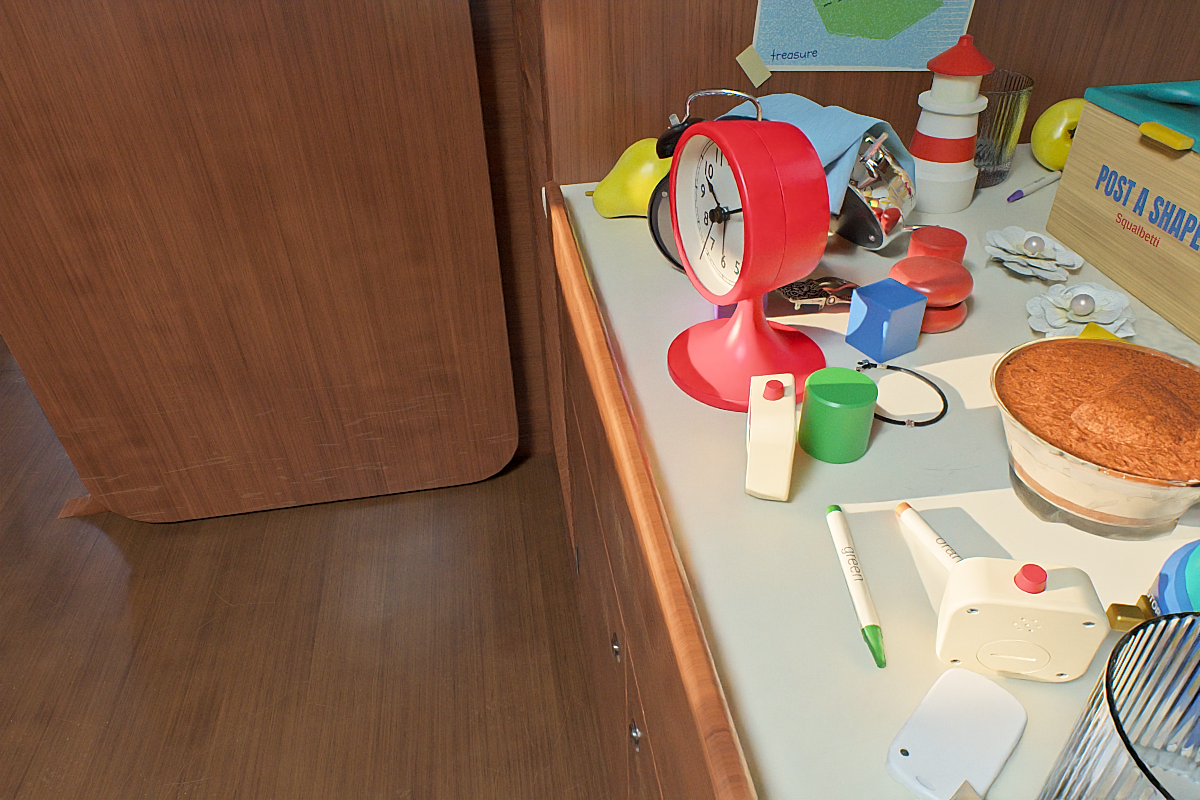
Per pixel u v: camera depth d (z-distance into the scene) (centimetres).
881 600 36.3
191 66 104.6
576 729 112.2
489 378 139.6
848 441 42.9
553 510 147.8
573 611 128.9
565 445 108.7
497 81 119.0
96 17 99.8
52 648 126.3
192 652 124.8
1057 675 31.9
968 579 30.5
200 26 102.1
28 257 115.3
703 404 48.8
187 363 128.9
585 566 97.9
